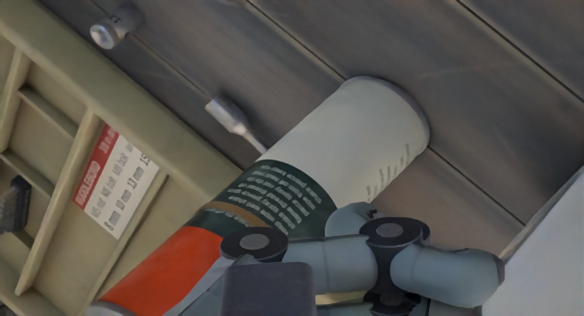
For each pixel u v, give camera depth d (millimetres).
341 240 241
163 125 718
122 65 731
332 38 589
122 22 668
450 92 563
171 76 705
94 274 969
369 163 556
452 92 562
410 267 237
